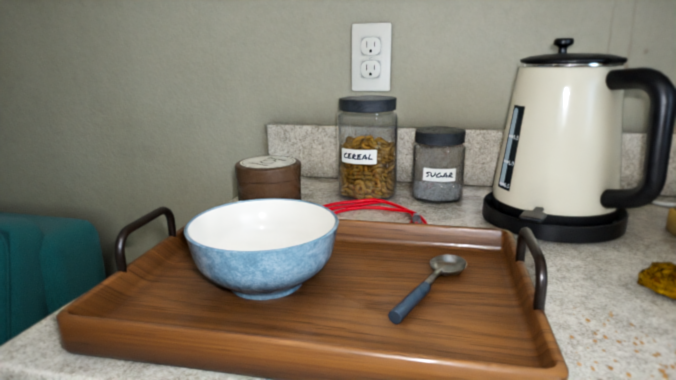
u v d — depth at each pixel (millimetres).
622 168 759
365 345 369
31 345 393
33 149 1089
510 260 485
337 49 843
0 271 871
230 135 947
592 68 545
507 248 506
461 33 782
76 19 965
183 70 934
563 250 559
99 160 1049
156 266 497
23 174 1118
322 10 831
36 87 1038
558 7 736
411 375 315
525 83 591
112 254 1116
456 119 823
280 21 856
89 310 402
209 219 489
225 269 398
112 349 365
